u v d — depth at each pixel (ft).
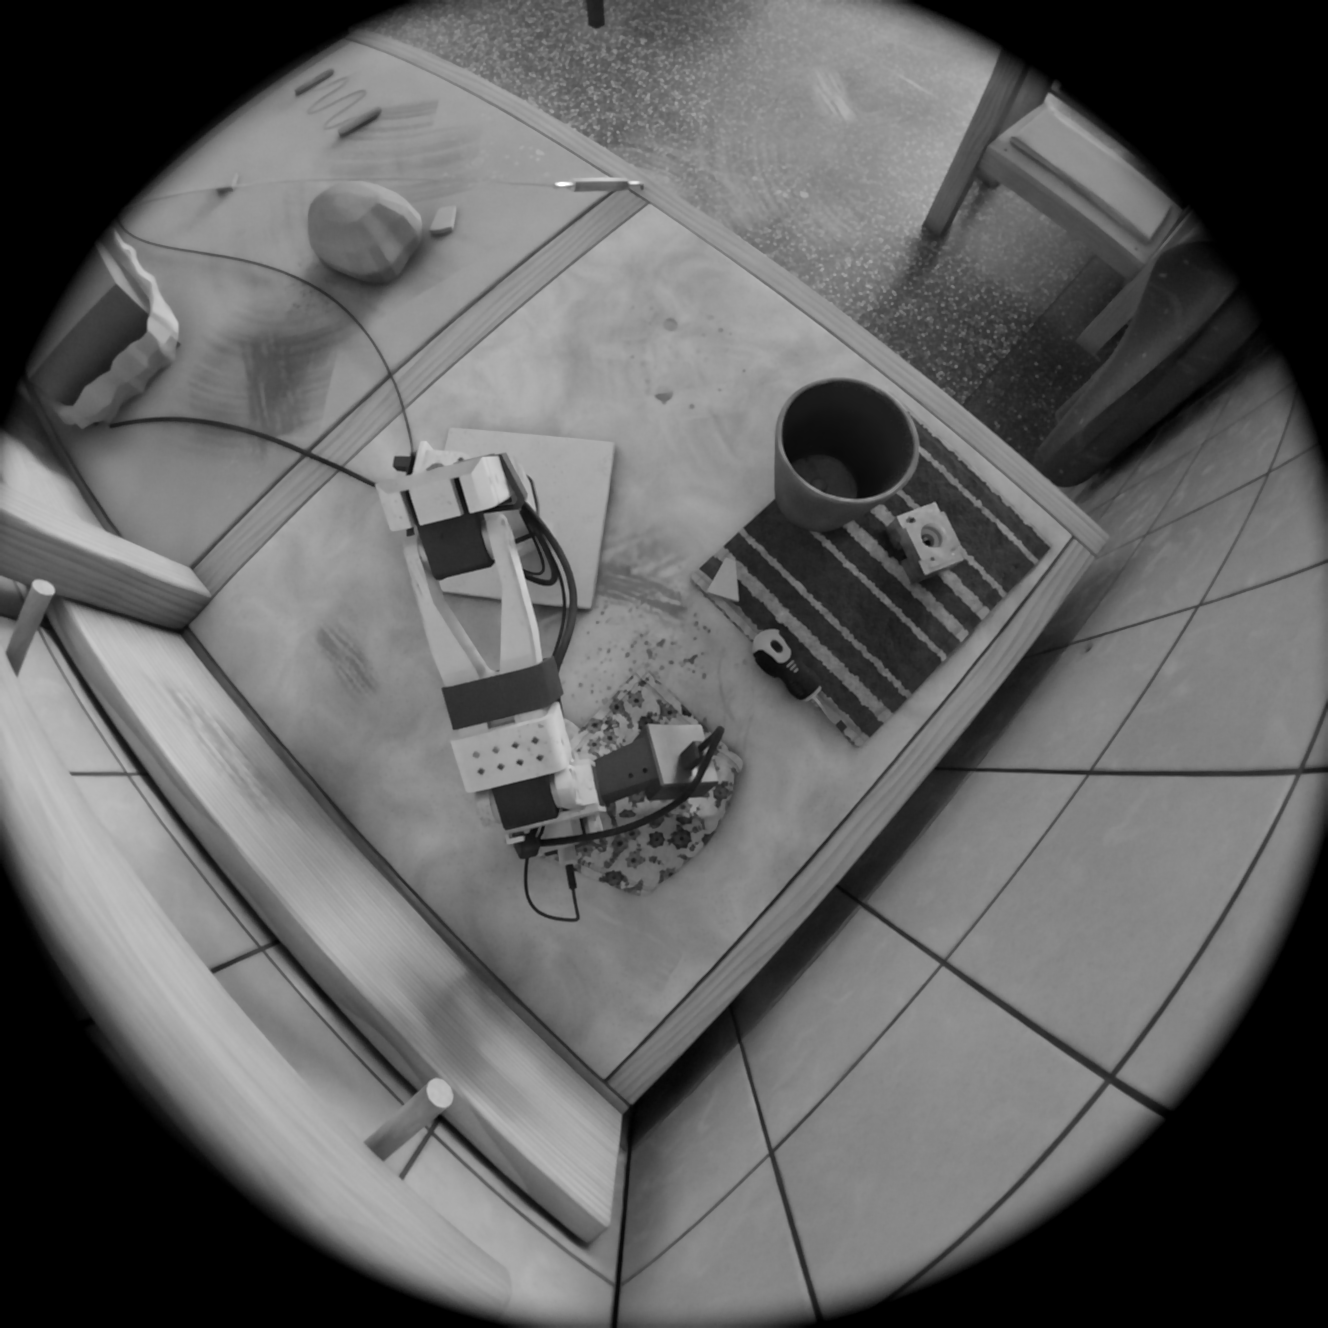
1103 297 4.828
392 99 2.094
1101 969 0.776
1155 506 1.874
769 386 1.831
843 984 1.354
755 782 1.622
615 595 1.715
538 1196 1.063
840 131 5.159
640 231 1.942
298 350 1.874
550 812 1.008
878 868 1.696
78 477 1.817
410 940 1.428
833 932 1.613
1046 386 4.654
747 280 1.902
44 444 1.770
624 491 1.773
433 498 0.893
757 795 1.616
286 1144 0.591
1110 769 1.118
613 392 1.830
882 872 1.655
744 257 1.927
